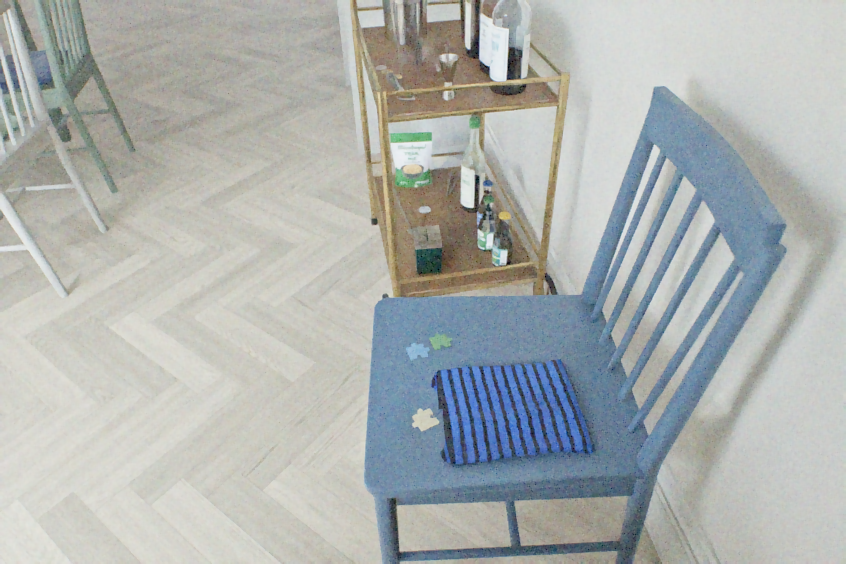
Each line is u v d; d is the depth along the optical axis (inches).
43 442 57.76
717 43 33.72
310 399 61.24
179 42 154.98
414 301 45.62
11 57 90.04
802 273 29.17
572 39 55.21
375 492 33.41
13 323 71.44
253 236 84.35
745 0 30.87
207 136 110.13
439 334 42.77
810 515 30.37
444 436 35.98
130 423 59.37
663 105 33.84
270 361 65.52
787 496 32.07
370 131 100.08
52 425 59.36
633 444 35.13
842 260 26.52
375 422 36.92
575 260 61.48
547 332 42.62
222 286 75.86
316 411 60.02
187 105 121.88
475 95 51.94
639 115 44.11
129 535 50.14
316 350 66.64
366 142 77.37
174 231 85.93
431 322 43.76
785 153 29.37
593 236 55.87
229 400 61.39
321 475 54.31
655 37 40.44
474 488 33.52
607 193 51.55
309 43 150.52
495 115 88.21
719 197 28.56
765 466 33.76
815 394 29.16
